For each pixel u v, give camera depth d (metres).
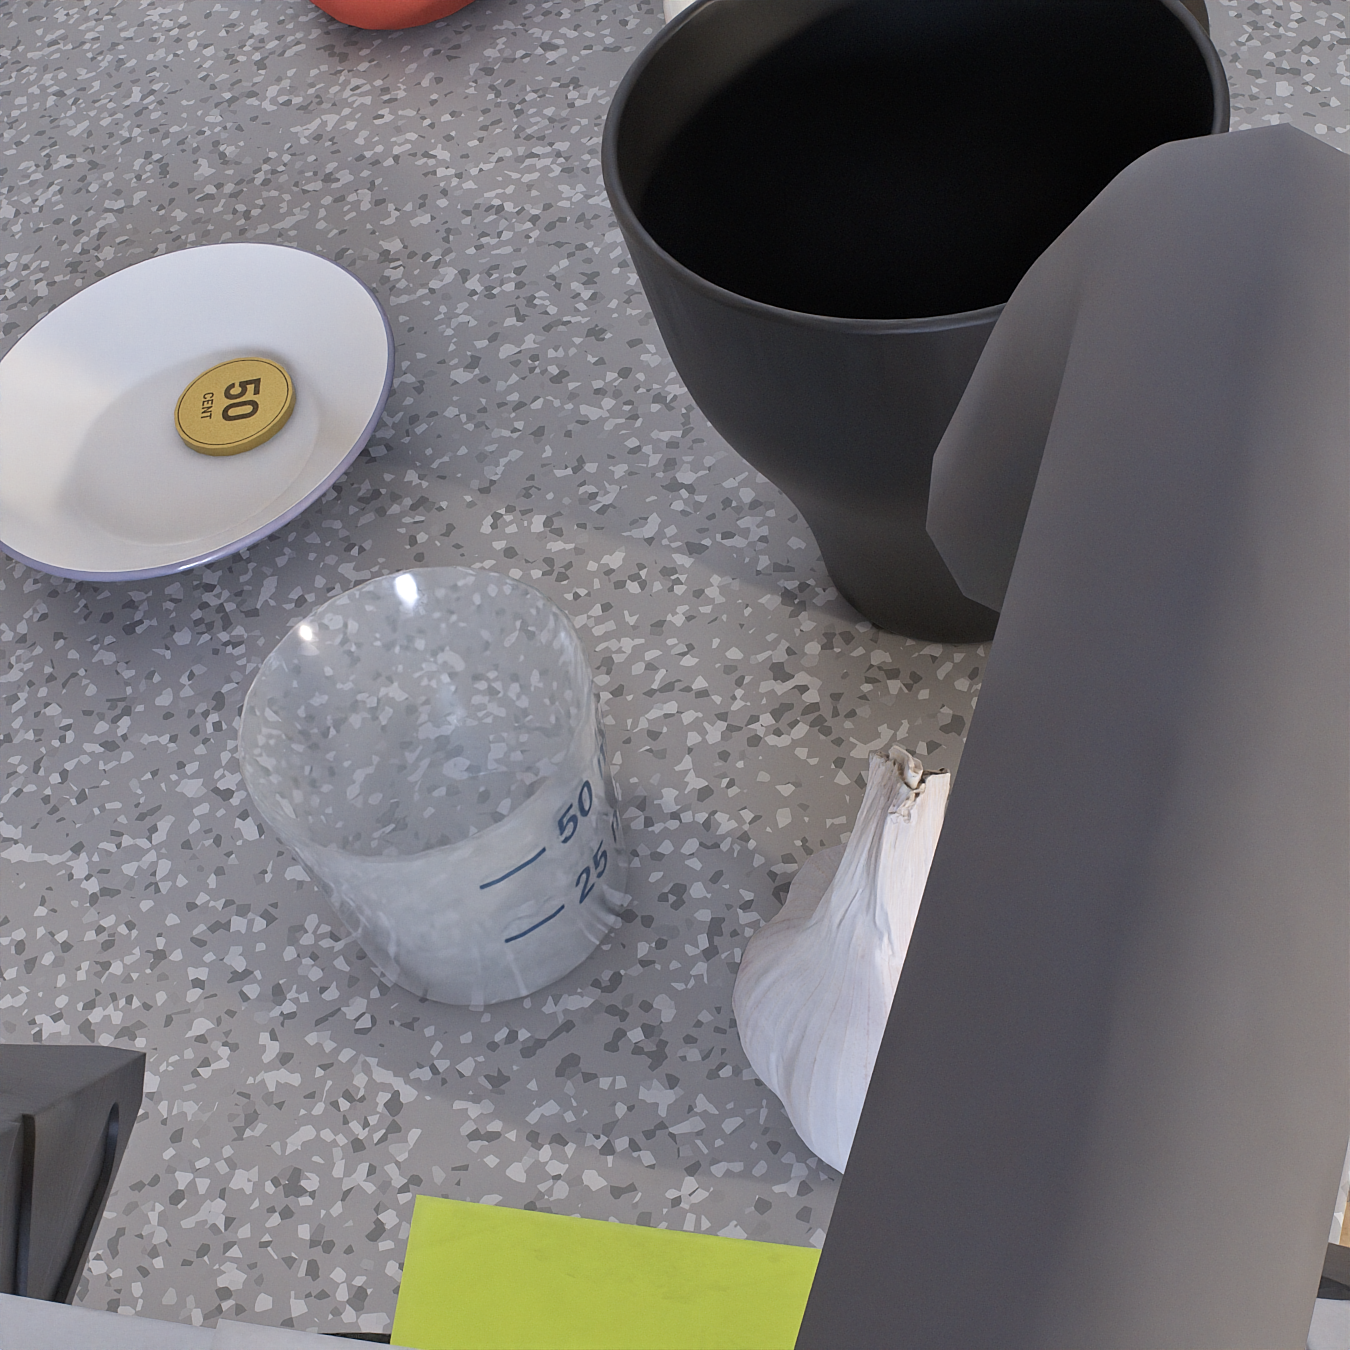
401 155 0.504
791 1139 0.349
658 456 0.437
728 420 0.348
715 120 0.372
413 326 0.470
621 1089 0.359
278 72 0.531
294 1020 0.377
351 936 0.385
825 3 0.371
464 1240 0.117
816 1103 0.317
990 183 0.391
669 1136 0.353
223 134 0.521
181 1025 0.380
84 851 0.405
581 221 0.480
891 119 0.387
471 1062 0.366
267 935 0.388
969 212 0.395
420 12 0.522
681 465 0.434
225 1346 0.104
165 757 0.414
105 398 0.463
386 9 0.520
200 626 0.432
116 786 0.412
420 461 0.447
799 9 0.370
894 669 0.398
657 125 0.360
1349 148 0.455
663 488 0.432
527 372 0.456
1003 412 0.050
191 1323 0.347
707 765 0.393
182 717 0.419
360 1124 0.363
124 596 0.440
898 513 0.348
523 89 0.511
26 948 0.394
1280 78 0.471
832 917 0.313
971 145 0.389
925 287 0.403
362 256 0.486
